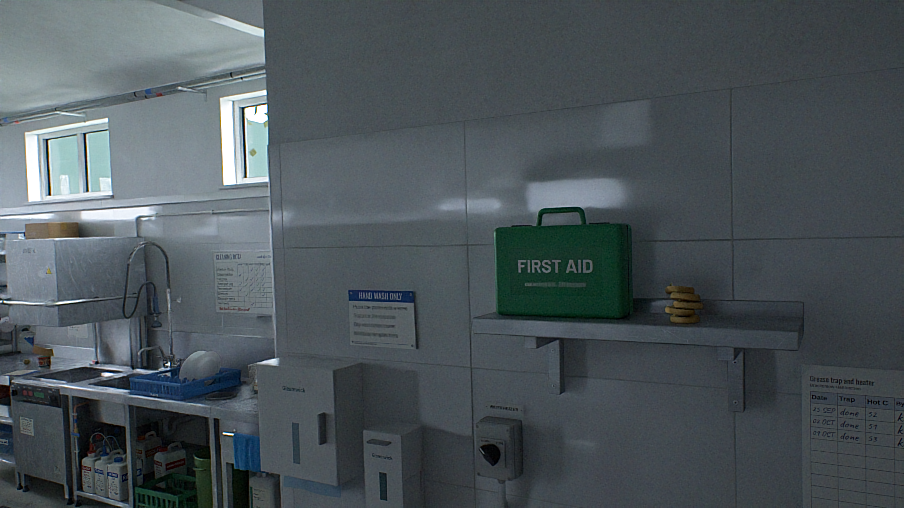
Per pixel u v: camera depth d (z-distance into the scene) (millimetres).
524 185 1581
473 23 1630
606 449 1515
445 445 1723
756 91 1329
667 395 1443
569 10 1511
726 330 1196
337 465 1745
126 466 4566
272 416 1845
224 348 4941
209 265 5008
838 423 1284
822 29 1272
